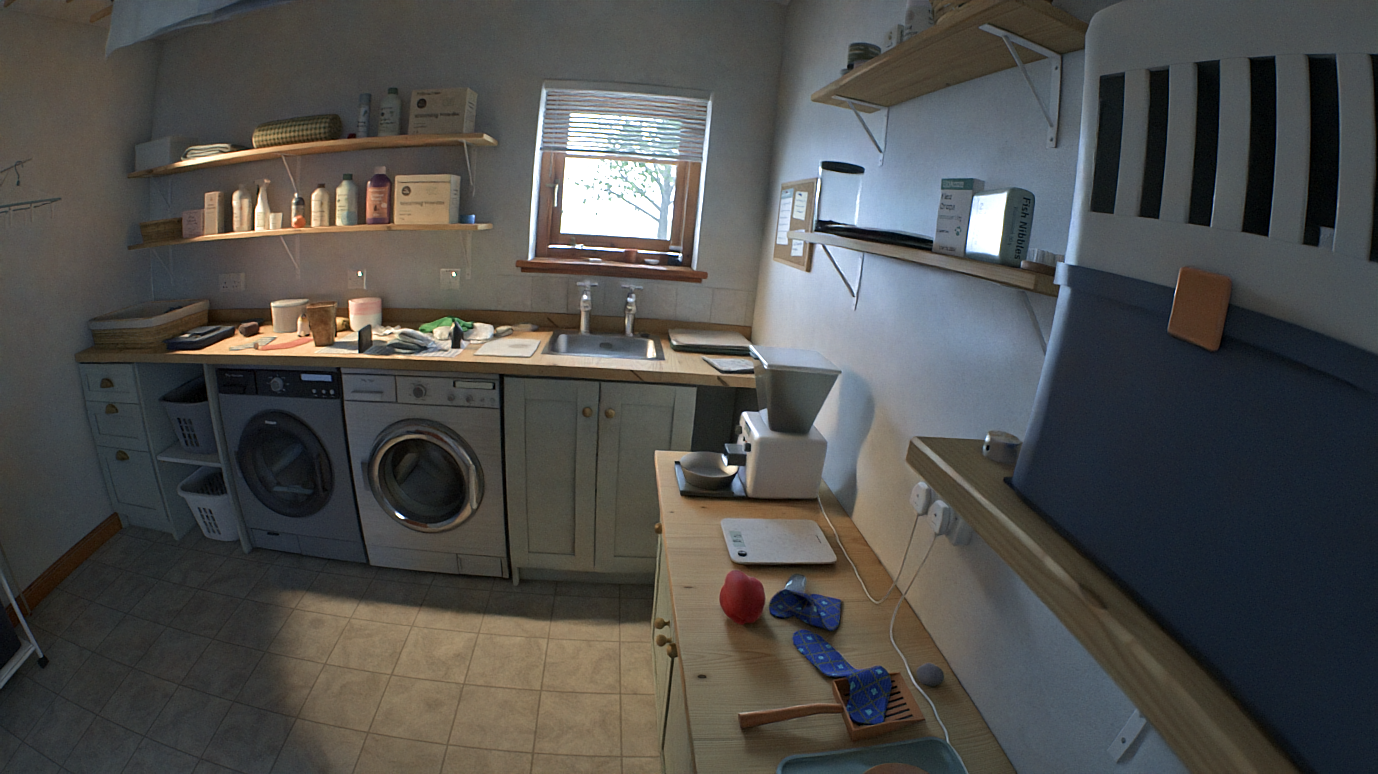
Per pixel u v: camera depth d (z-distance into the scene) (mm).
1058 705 568
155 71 1567
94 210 1451
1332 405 103
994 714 693
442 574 2082
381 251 2133
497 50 1895
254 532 1928
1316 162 218
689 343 2087
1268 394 132
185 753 1000
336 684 1442
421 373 1778
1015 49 605
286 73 1765
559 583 2144
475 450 1899
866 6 1194
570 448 1899
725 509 1290
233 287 2041
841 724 711
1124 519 204
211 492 2074
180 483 1863
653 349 2173
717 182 2200
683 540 1148
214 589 1668
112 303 1695
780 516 1281
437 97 1785
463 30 1840
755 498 1355
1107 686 495
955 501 317
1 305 997
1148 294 190
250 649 1460
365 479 1859
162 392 1754
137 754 910
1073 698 545
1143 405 197
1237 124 129
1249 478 139
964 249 727
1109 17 183
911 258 739
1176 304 171
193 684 1234
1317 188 235
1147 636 173
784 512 1301
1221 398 154
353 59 1806
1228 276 148
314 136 1749
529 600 2019
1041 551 239
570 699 1591
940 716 721
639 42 1953
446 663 1642
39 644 1026
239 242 2003
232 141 1825
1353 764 66
